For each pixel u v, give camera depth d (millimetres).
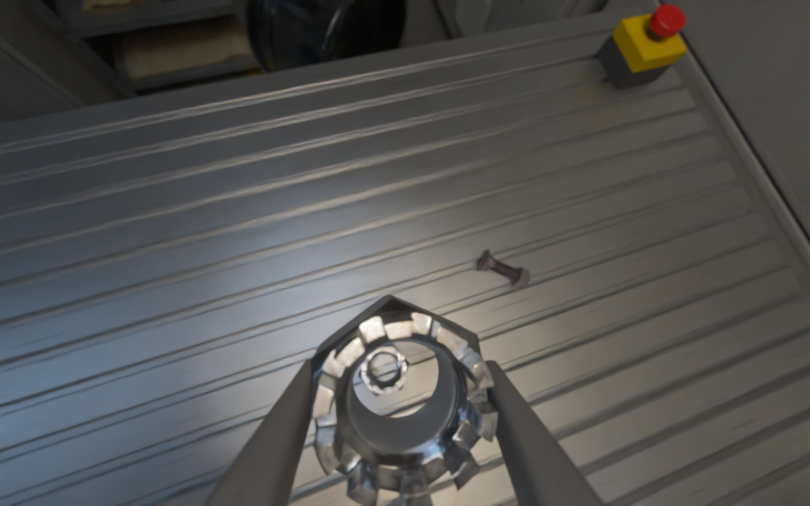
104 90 1193
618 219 422
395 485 82
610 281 386
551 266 384
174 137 380
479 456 327
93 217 350
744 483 344
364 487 72
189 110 392
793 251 522
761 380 373
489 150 415
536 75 452
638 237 404
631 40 416
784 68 471
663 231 410
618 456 344
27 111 1031
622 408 359
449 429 86
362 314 97
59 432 309
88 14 1011
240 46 1271
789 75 468
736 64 521
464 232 397
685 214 419
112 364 317
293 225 368
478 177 404
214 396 318
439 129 416
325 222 372
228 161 381
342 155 395
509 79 446
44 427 299
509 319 364
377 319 84
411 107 421
